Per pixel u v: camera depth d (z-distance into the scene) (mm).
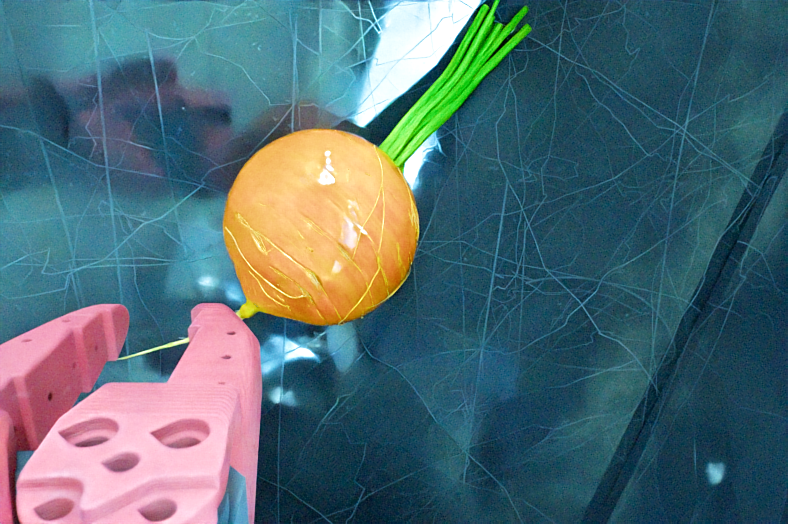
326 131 175
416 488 255
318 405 234
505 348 240
